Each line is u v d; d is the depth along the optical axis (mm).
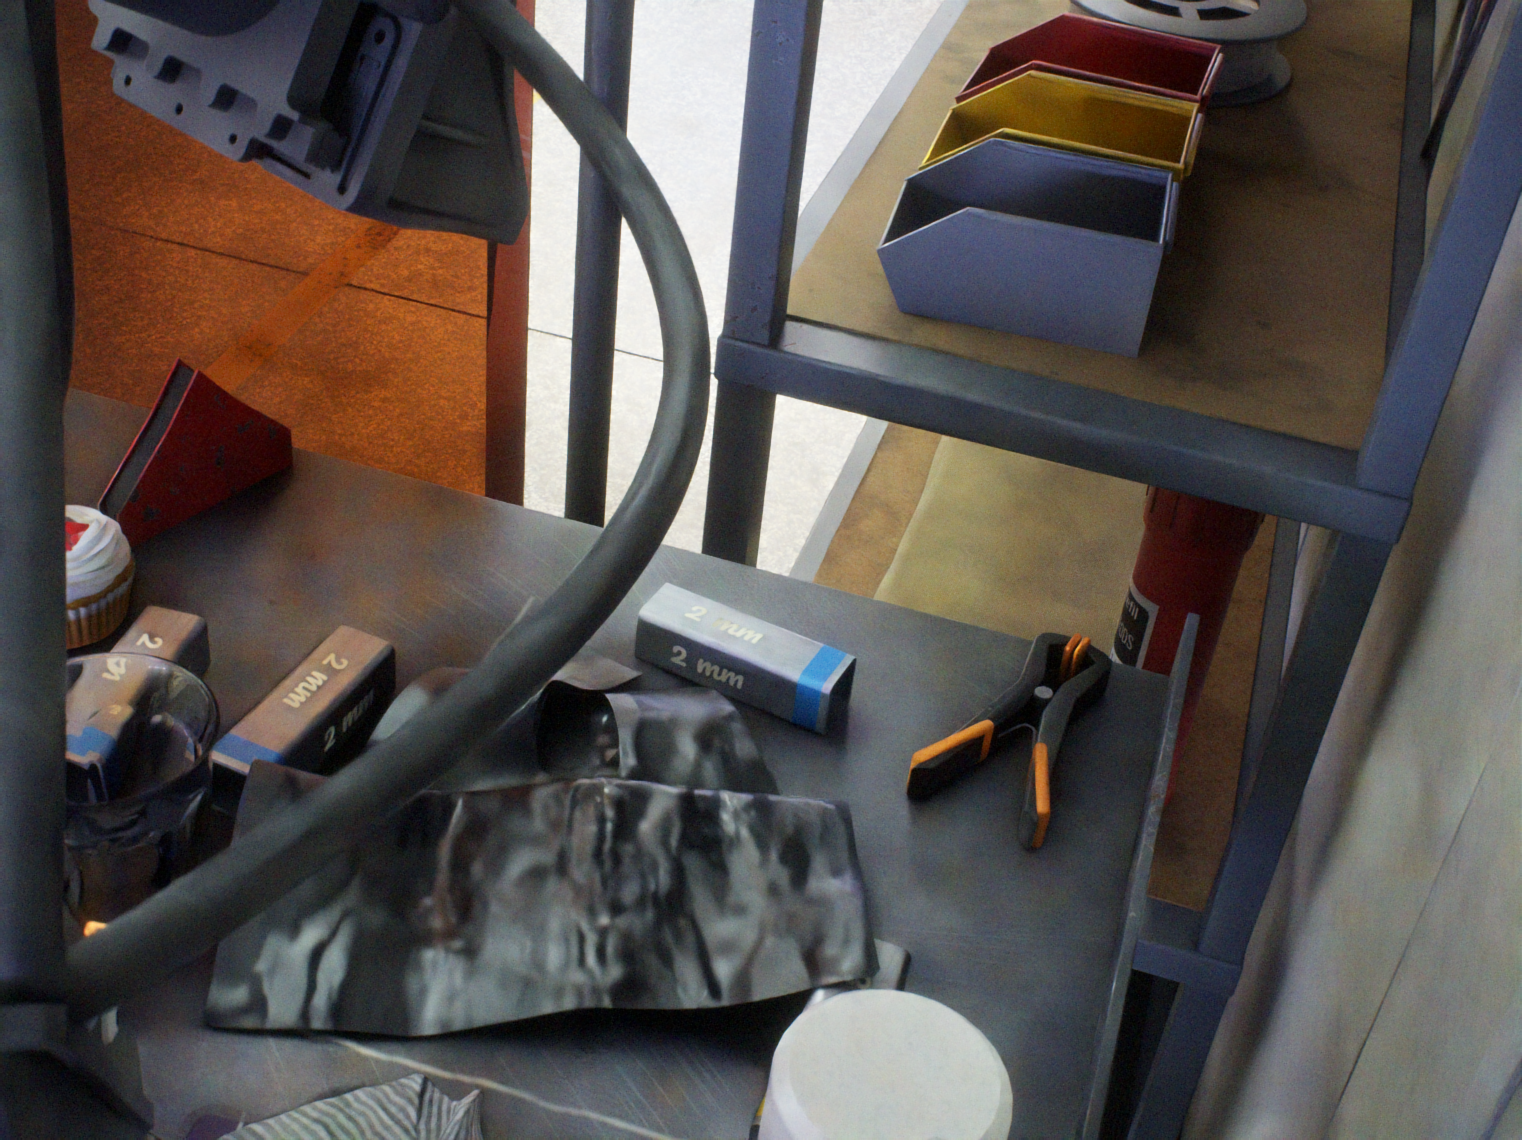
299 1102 698
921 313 1163
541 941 743
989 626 1533
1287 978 1269
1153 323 1184
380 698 866
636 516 247
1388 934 956
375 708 864
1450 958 805
